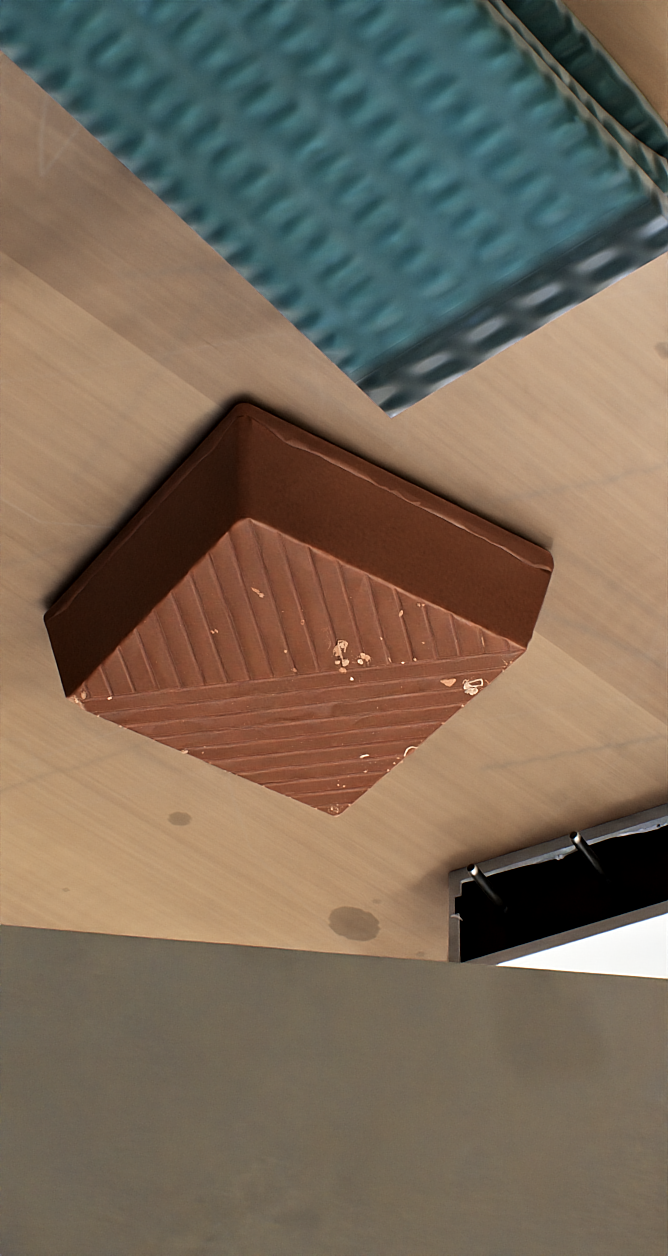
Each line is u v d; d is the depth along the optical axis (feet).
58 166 0.615
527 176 0.558
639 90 0.589
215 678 0.698
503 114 0.548
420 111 0.550
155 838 0.808
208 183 0.566
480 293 0.581
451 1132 0.190
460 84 0.544
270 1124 0.189
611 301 0.643
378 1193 0.179
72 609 0.714
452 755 0.776
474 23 0.533
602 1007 0.217
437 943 0.848
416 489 0.687
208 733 0.715
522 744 0.772
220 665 0.694
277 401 0.671
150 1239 0.169
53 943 0.222
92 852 0.814
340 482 0.673
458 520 0.691
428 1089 0.197
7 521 0.705
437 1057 0.204
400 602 0.674
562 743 0.771
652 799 0.790
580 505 0.697
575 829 0.802
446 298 0.582
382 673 0.695
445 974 0.222
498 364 0.660
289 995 0.214
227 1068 0.198
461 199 0.564
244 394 0.669
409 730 0.712
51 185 0.619
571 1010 0.216
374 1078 0.199
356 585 0.670
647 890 0.781
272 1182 0.179
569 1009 0.216
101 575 0.704
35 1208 0.172
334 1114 0.191
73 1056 0.198
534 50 0.549
